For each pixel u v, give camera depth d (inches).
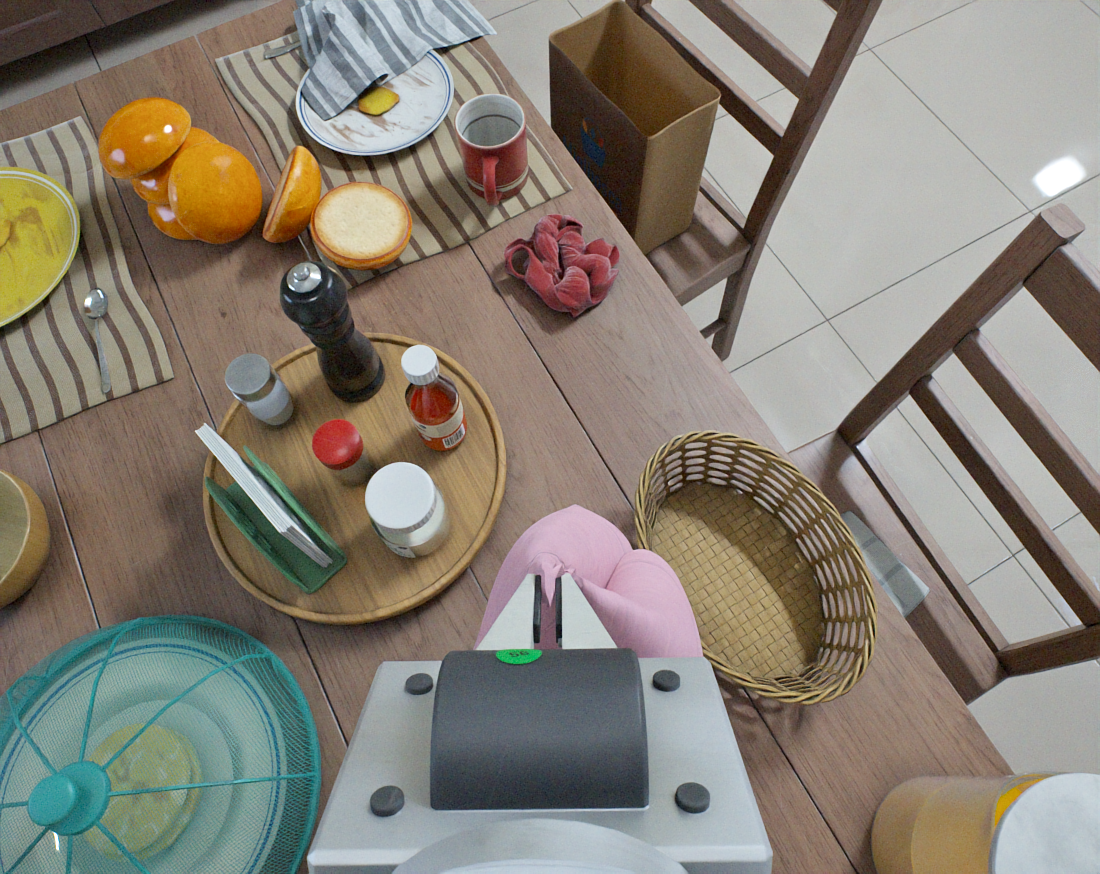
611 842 4.70
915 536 42.15
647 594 15.71
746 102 43.77
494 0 83.28
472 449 30.19
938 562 41.24
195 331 33.95
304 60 39.97
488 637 8.65
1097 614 32.76
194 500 30.95
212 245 35.69
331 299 25.24
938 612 40.05
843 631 28.40
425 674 6.74
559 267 33.57
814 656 27.95
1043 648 35.89
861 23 35.30
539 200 36.06
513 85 39.05
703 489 30.49
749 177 73.27
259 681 28.21
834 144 74.61
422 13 40.64
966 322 32.88
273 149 37.65
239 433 30.69
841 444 43.75
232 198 33.39
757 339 66.57
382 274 34.84
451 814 5.28
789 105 76.63
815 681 27.76
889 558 41.00
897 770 26.56
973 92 76.81
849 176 73.08
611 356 32.98
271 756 26.39
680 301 49.92
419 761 5.79
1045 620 57.00
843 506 42.37
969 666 38.99
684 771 5.61
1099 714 54.43
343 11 39.49
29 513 28.03
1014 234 70.19
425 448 30.25
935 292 68.01
